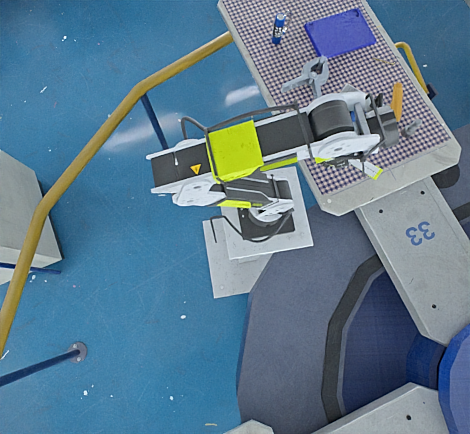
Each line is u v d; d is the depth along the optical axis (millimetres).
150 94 1909
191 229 1720
